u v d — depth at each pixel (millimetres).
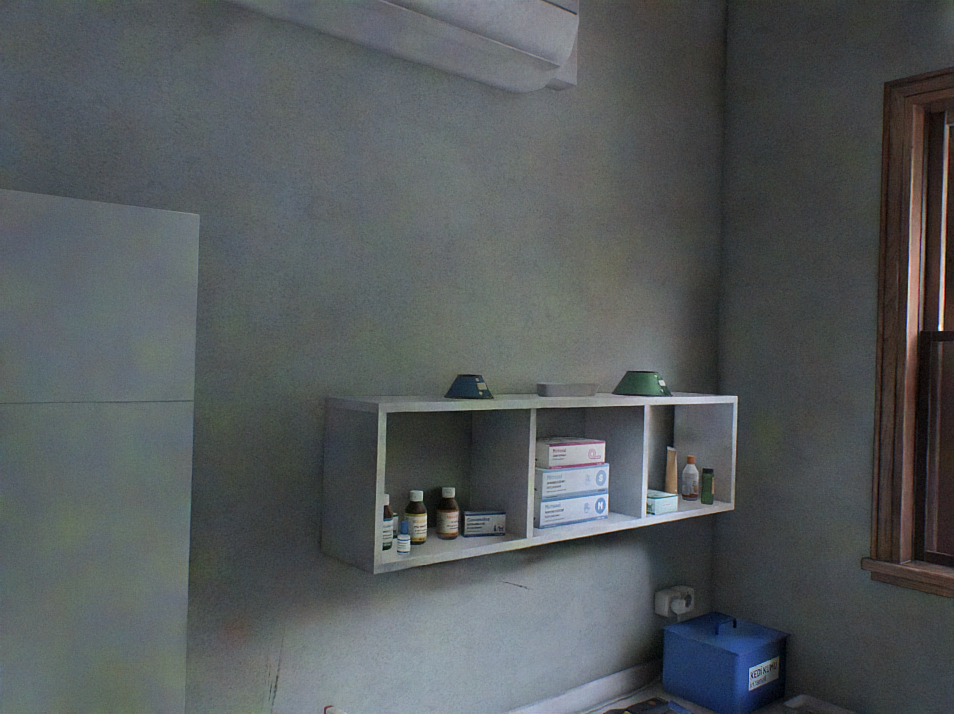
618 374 2256
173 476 1257
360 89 1704
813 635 2301
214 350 1511
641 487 2018
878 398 2159
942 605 2045
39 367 1140
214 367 1512
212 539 1515
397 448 1781
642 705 2126
